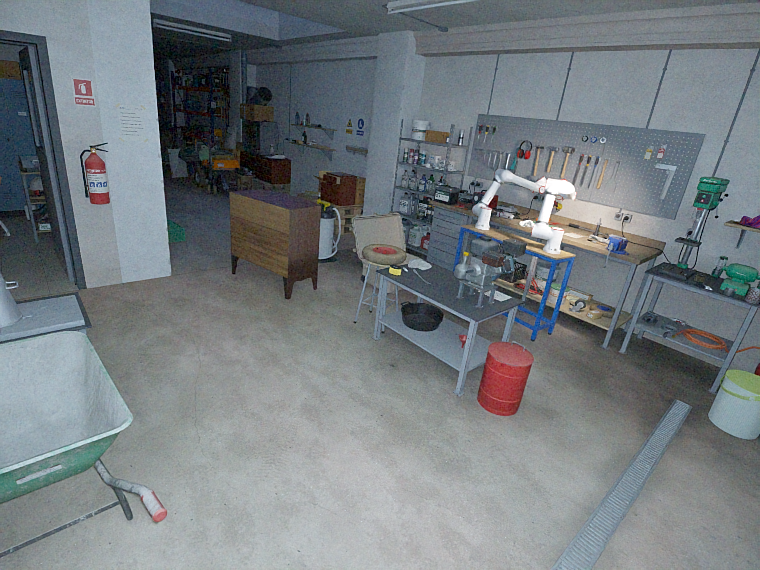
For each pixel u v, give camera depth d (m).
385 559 1.709
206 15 6.093
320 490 1.998
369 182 6.234
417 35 5.160
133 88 3.449
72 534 1.647
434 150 5.651
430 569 1.688
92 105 3.300
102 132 3.413
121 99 3.420
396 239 5.014
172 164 9.452
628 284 3.500
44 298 2.572
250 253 4.171
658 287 3.811
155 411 2.374
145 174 3.745
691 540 1.931
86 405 1.846
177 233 5.235
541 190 4.113
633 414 2.843
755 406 2.604
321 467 2.131
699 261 3.612
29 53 3.080
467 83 5.071
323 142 7.553
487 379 2.674
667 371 3.465
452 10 4.064
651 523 2.004
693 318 3.722
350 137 6.948
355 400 2.675
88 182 3.375
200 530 1.735
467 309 2.718
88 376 1.898
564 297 4.071
